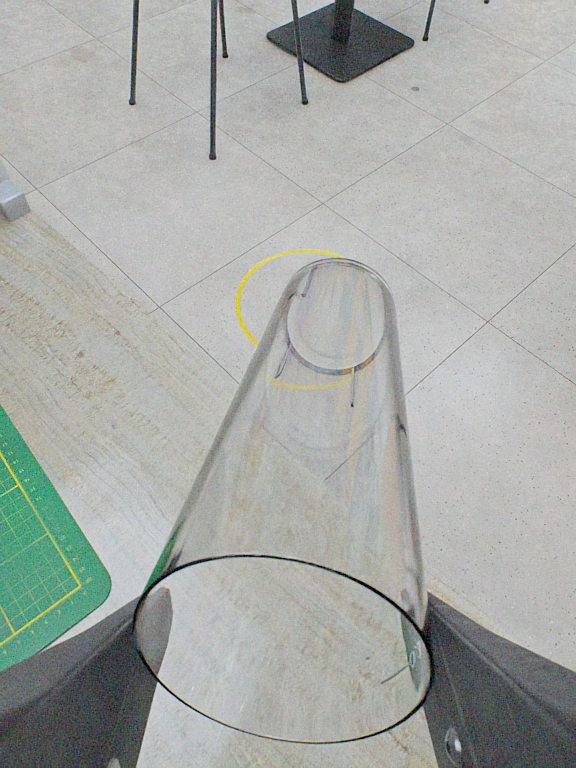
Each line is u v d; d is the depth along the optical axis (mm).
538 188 1755
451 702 107
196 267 1531
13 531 432
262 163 1778
